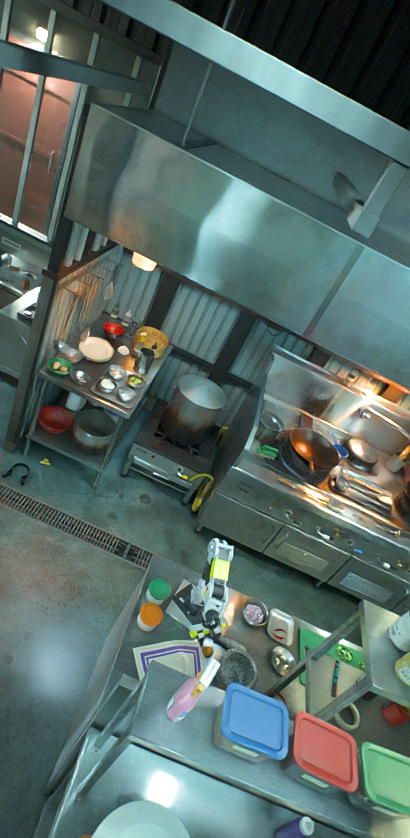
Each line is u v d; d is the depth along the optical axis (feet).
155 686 4.073
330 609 11.654
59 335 10.628
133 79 6.458
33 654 8.113
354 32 9.407
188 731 3.907
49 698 7.709
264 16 9.475
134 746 5.261
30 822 6.483
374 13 9.147
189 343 13.649
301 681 6.680
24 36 17.061
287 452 11.200
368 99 9.858
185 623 6.621
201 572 10.900
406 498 11.629
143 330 12.522
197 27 3.272
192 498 12.641
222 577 6.289
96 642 8.706
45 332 9.632
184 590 6.993
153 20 3.297
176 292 12.844
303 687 6.666
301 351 13.140
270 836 5.141
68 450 11.126
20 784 6.743
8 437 11.034
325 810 3.877
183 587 7.060
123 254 12.647
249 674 6.207
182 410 11.384
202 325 13.242
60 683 7.943
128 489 11.939
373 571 11.075
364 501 11.427
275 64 3.298
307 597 11.645
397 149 3.423
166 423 11.847
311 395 12.856
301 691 6.607
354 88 9.869
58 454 11.868
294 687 6.609
